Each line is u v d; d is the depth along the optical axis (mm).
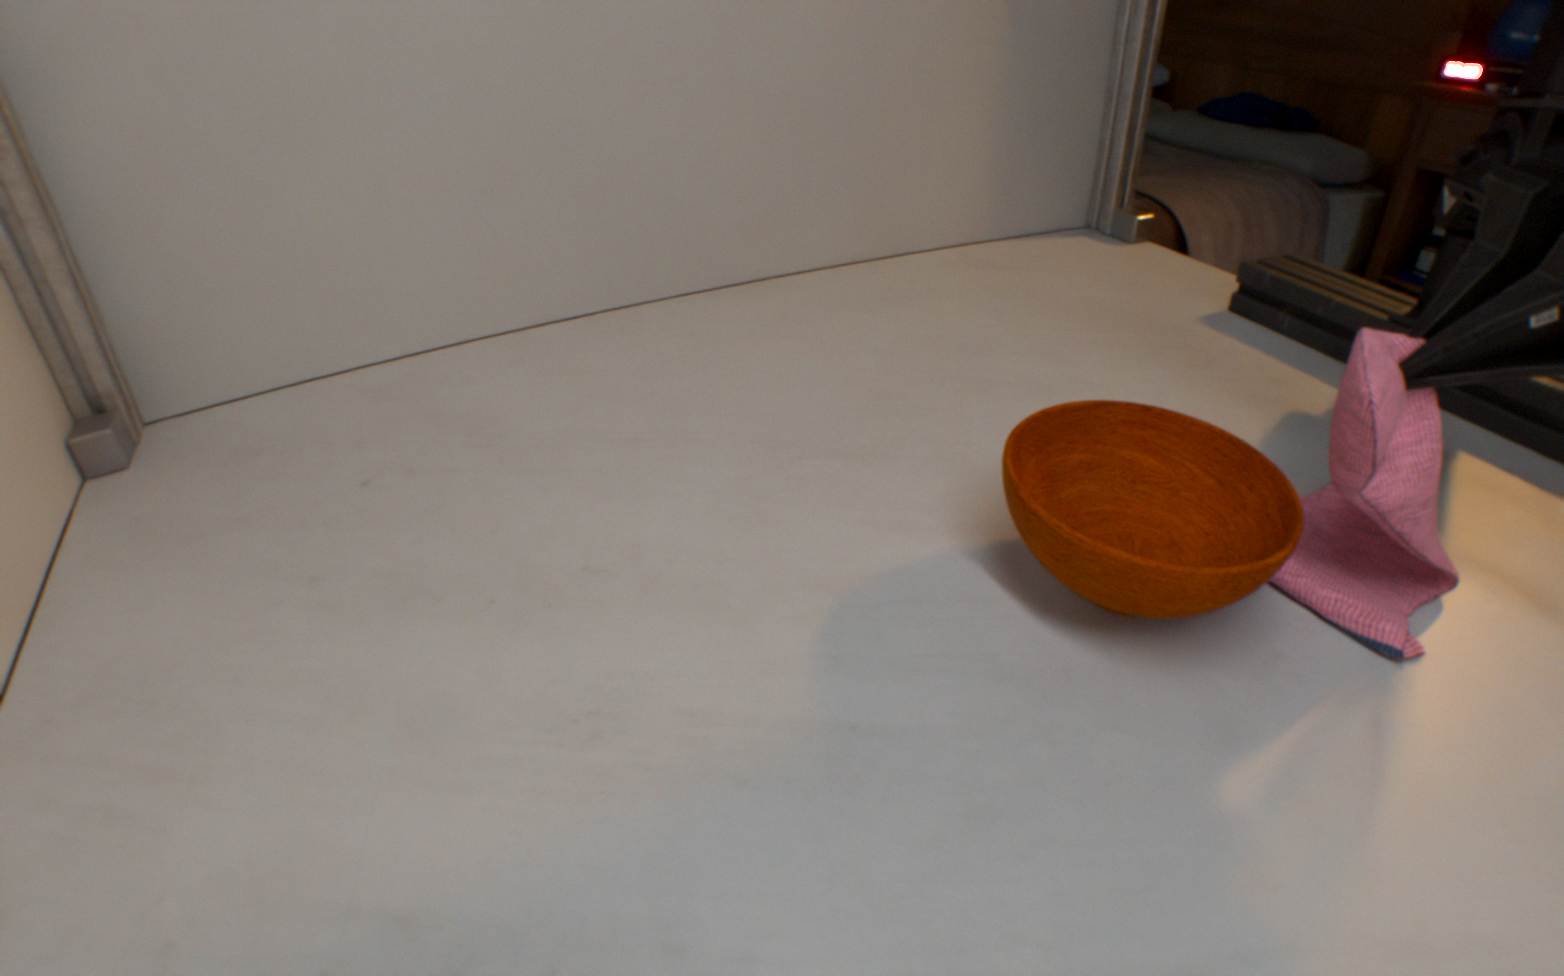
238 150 413
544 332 552
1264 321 564
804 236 628
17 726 262
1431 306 261
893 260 670
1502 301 236
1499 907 203
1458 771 242
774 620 317
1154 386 482
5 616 292
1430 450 268
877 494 387
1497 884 208
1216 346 535
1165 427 346
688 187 562
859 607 322
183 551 353
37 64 346
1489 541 348
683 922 215
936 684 288
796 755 264
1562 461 406
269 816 238
